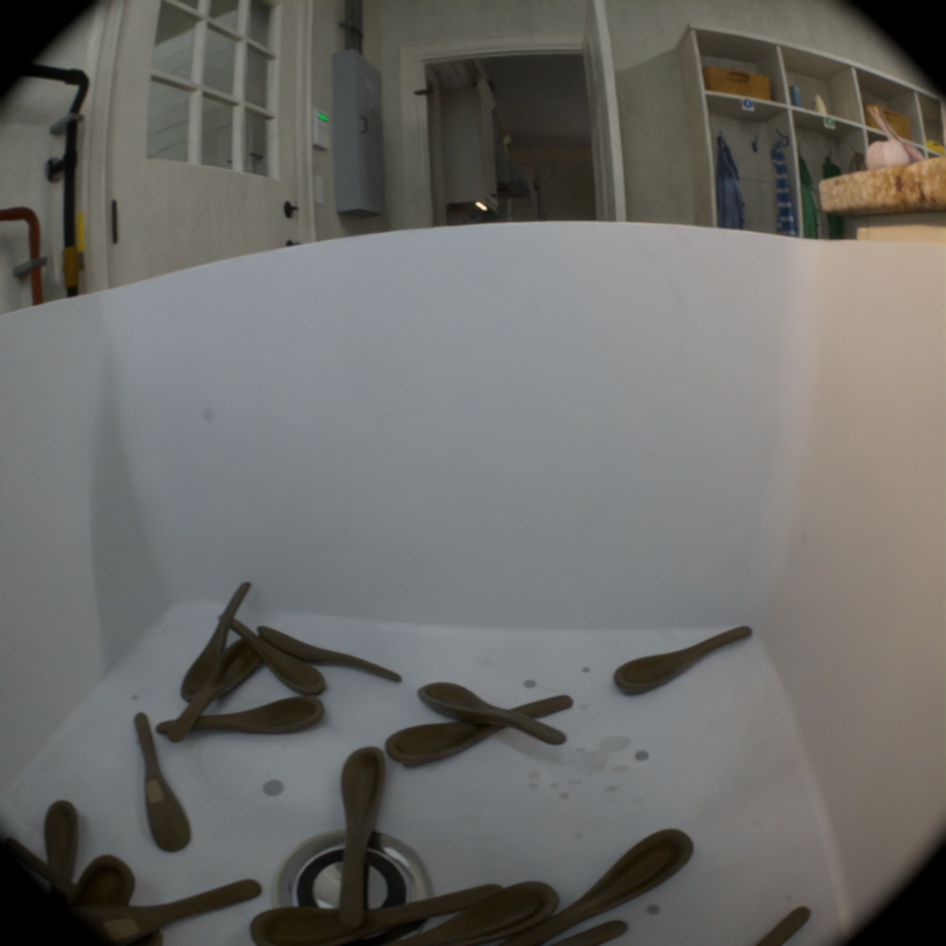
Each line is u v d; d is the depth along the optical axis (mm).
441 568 427
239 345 397
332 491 422
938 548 175
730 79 1868
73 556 347
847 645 250
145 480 441
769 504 369
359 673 394
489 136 4279
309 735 331
